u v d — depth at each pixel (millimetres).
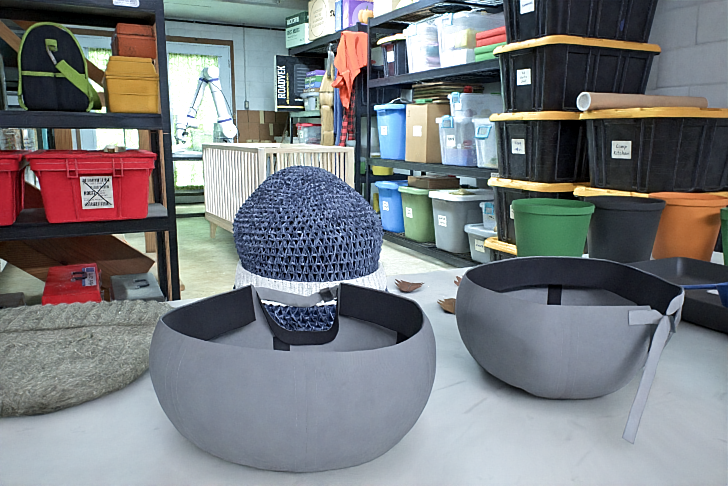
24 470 404
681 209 1025
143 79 2220
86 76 2160
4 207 2036
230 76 7737
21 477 396
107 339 581
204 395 369
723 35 2898
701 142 2440
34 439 444
